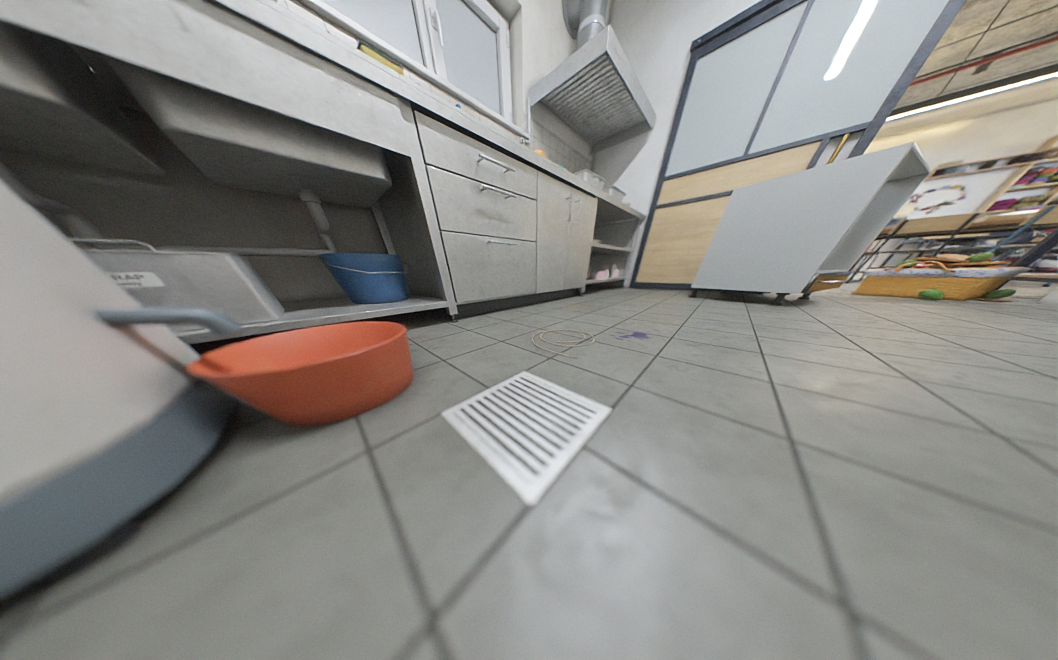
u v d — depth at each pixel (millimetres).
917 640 121
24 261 170
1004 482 207
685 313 979
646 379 409
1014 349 514
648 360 492
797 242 982
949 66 2485
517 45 1226
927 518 179
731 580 146
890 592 139
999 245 1761
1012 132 3053
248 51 366
